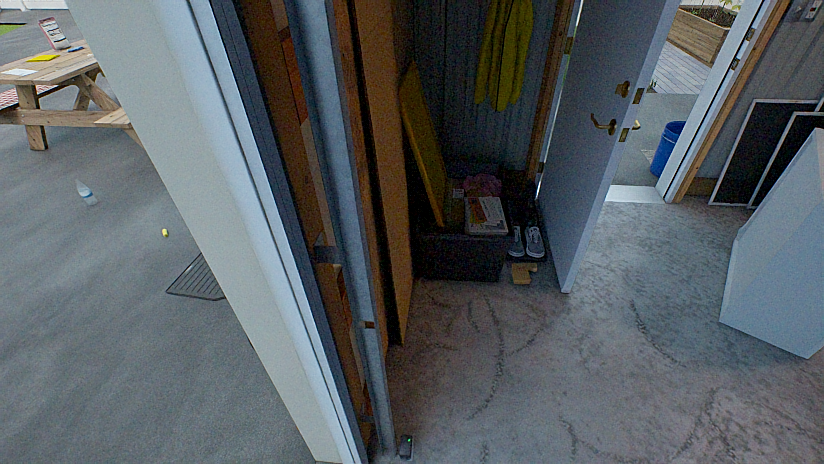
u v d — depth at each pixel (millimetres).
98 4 433
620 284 2064
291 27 467
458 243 1883
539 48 2204
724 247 2281
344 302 1010
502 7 1891
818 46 2060
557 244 2132
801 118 2267
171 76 481
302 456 1424
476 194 2225
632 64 1326
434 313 1929
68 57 3041
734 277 2027
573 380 1642
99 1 431
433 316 1915
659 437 1459
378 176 1160
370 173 1194
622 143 1433
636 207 2603
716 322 1865
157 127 532
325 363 912
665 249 2274
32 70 2778
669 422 1502
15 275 2177
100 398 1607
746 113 2328
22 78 2643
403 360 1727
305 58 514
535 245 2224
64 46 3225
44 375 1693
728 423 1496
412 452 1427
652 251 2262
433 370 1687
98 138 3545
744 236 2211
